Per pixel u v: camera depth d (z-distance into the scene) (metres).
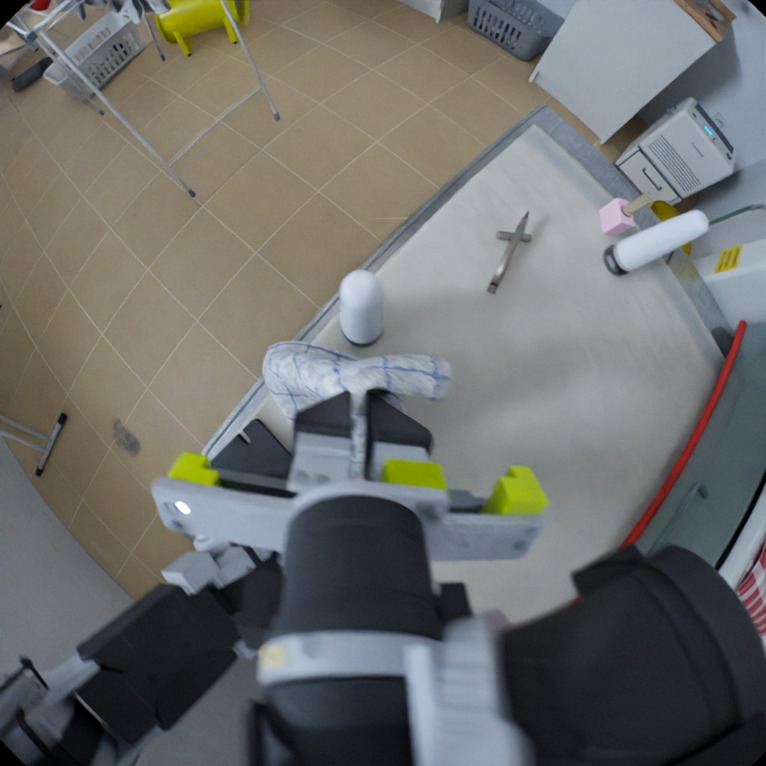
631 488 0.395
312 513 0.109
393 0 1.157
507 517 0.132
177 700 0.116
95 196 1.065
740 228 0.870
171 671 0.125
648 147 1.019
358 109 1.165
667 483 0.363
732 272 0.346
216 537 0.123
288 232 1.157
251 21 1.094
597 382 0.384
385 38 1.163
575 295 0.380
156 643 0.128
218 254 1.135
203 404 1.143
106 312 1.094
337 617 0.073
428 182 1.198
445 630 0.085
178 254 1.119
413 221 0.364
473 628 0.060
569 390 0.381
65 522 1.082
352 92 1.160
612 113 1.056
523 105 1.228
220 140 1.117
